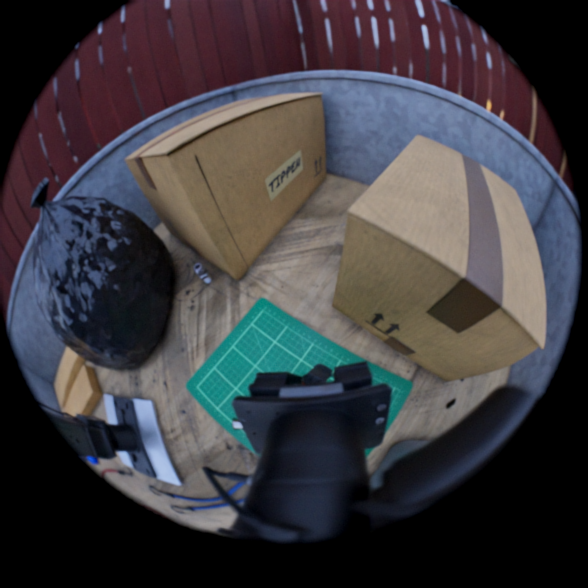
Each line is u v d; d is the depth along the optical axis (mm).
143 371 232
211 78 602
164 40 271
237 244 308
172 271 341
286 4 437
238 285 340
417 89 216
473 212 120
